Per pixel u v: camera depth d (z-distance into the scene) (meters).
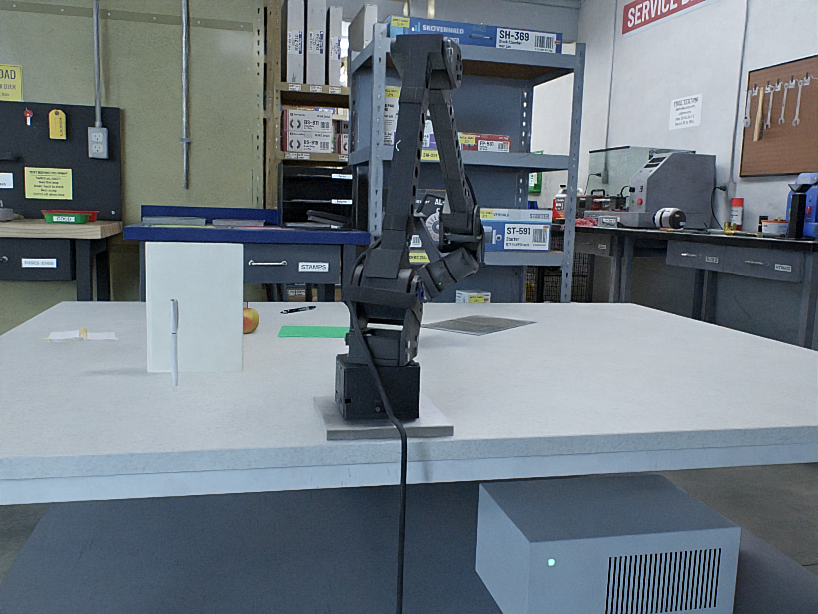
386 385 0.922
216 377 1.177
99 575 1.480
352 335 0.930
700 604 1.354
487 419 0.990
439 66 1.069
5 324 2.634
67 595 1.401
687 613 1.351
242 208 2.749
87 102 2.603
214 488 0.853
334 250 2.349
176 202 2.723
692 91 4.745
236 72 2.714
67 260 2.190
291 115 4.195
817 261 2.934
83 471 0.808
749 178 4.239
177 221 2.426
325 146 4.266
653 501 1.459
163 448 0.832
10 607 1.353
